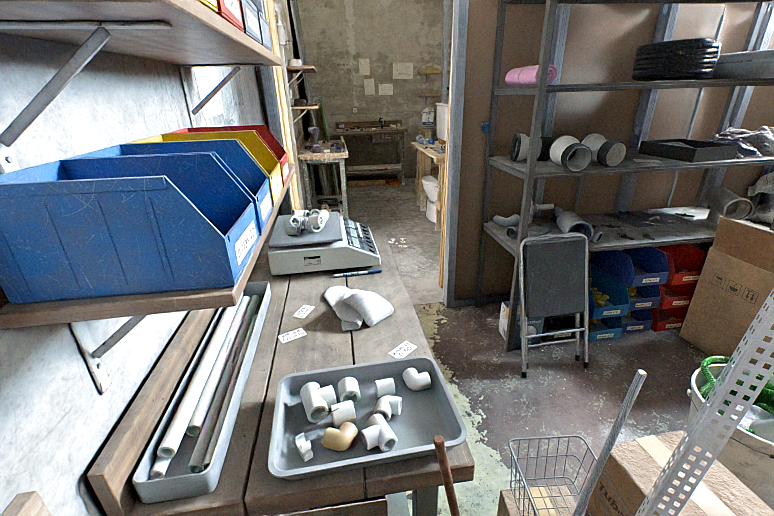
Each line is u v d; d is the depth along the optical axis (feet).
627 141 7.439
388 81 18.109
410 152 19.625
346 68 17.618
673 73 5.524
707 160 5.831
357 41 17.245
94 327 1.677
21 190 1.101
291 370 2.477
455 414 1.963
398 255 10.707
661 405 5.497
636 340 6.896
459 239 7.754
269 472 1.816
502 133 7.003
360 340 2.755
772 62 5.041
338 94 18.011
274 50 9.212
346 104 18.240
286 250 3.611
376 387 2.253
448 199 7.266
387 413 2.017
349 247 3.697
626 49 6.731
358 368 2.323
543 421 5.284
